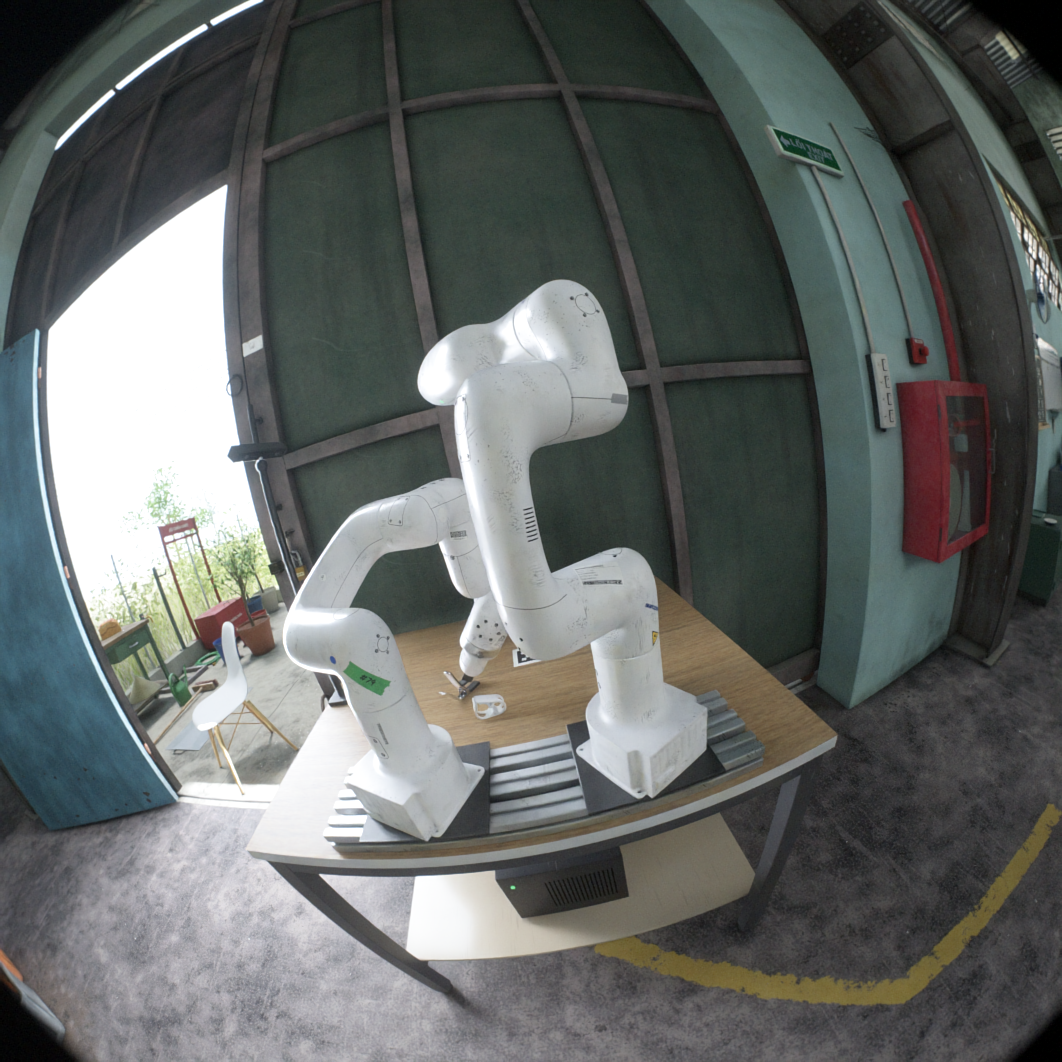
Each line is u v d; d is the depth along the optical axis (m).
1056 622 0.915
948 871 0.458
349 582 0.509
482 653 0.674
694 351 1.203
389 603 1.275
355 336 1.054
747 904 0.622
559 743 0.536
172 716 2.201
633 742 0.402
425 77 0.762
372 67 0.691
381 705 0.387
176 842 1.002
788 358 1.245
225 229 0.803
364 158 0.864
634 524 1.320
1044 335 1.087
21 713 0.655
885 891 0.542
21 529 0.720
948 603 1.301
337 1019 0.450
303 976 0.573
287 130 0.740
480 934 0.660
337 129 0.770
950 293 0.905
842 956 0.434
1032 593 1.174
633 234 1.074
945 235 0.760
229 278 0.869
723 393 1.250
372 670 0.378
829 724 1.281
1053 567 0.993
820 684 1.509
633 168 0.998
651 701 0.420
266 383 0.998
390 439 1.152
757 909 0.595
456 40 0.691
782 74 0.596
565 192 1.008
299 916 0.809
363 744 0.648
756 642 1.518
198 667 3.089
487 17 0.641
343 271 0.987
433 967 0.686
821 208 0.798
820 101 0.637
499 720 0.673
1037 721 0.622
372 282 1.015
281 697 2.436
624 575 0.380
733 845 0.774
